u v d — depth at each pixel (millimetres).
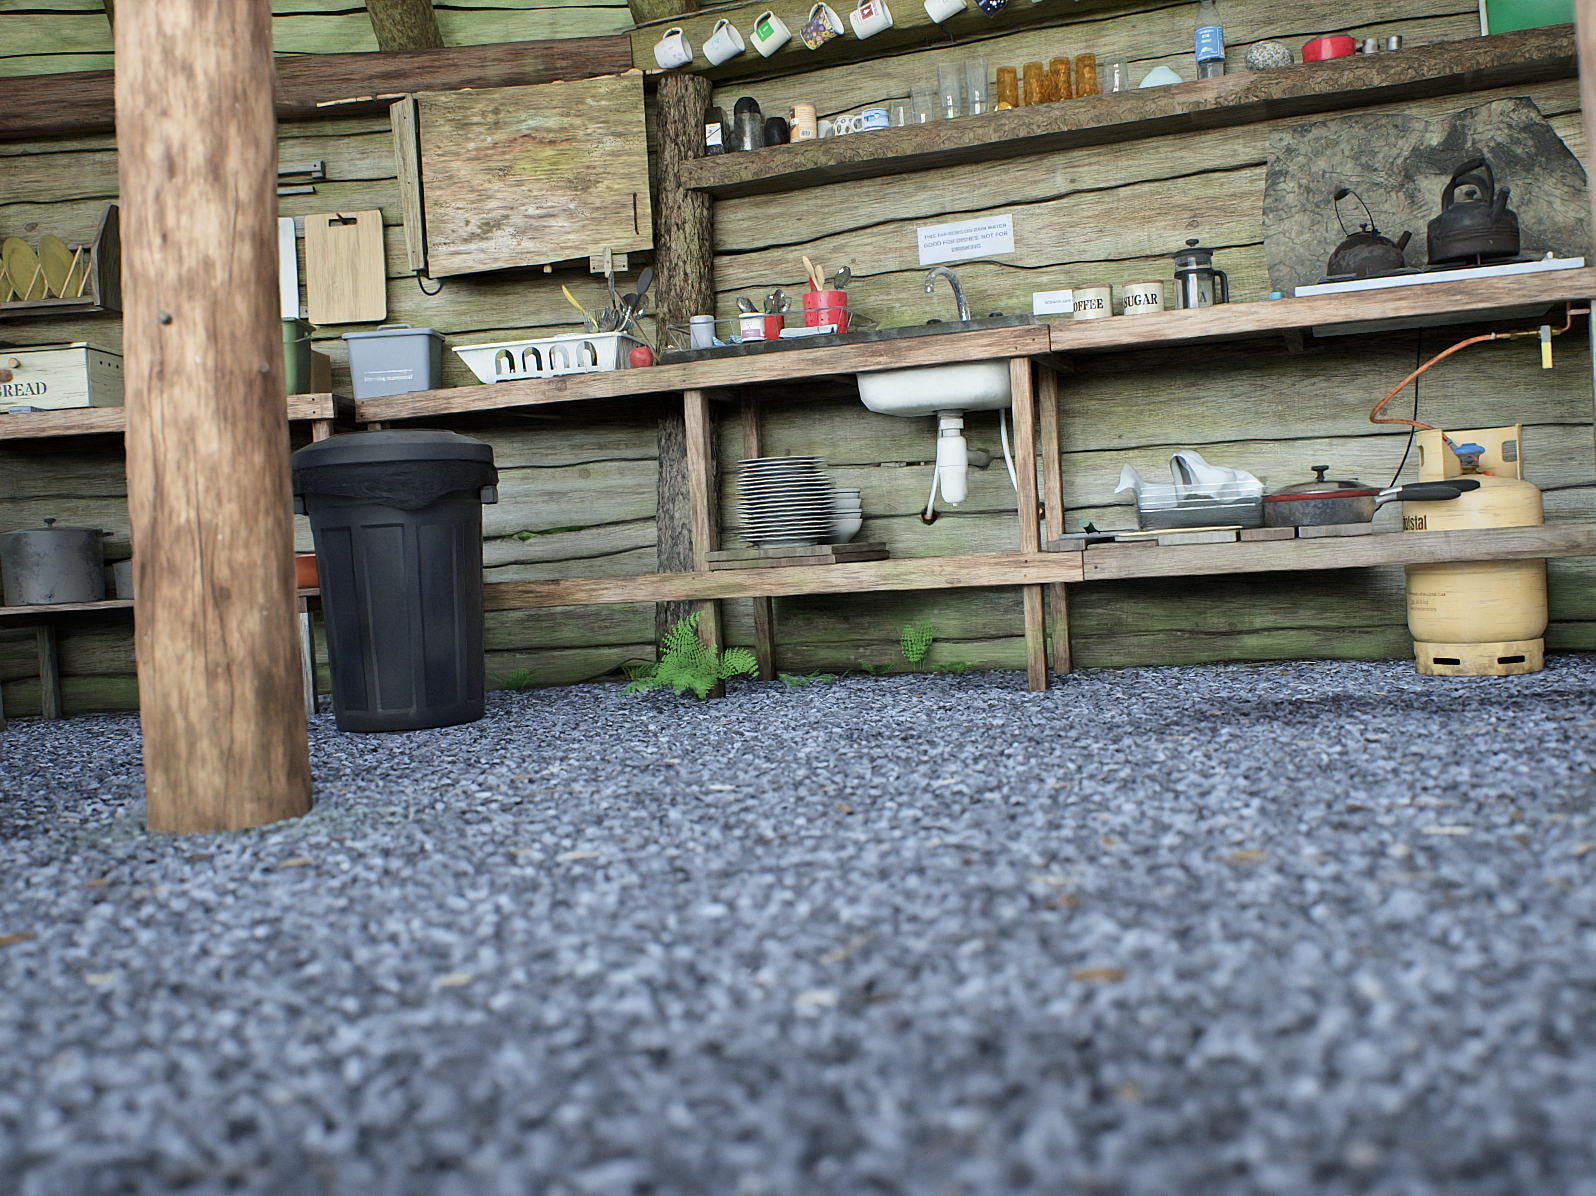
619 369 4148
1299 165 3930
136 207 2348
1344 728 2743
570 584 4098
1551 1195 851
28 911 1845
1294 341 3714
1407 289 3327
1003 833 1989
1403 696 3161
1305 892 1580
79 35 4565
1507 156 3747
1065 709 3283
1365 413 3950
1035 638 3706
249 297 2383
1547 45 3555
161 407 2341
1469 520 3405
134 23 2334
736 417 4572
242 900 1851
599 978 1411
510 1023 1304
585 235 4339
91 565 4362
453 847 2138
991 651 4336
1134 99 3899
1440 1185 877
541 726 3587
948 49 4290
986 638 4369
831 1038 1210
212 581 2352
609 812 2352
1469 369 3856
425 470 3586
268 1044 1266
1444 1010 1174
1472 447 3506
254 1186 979
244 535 2373
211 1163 1059
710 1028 1269
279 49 4657
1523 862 1639
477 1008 1343
